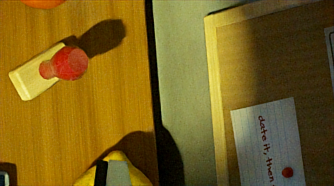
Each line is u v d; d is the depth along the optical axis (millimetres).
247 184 530
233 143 544
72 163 546
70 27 560
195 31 596
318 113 477
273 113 509
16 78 506
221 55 554
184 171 610
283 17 502
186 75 606
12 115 517
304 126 488
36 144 527
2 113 512
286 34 500
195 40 596
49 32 547
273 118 509
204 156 589
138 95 597
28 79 509
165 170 631
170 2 622
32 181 521
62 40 554
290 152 497
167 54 626
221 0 570
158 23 636
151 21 644
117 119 580
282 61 503
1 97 513
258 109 521
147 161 595
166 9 627
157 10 637
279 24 505
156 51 639
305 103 487
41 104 535
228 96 548
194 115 598
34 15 539
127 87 591
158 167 639
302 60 488
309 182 484
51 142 536
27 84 508
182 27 610
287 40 499
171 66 622
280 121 504
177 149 617
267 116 514
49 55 524
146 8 650
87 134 559
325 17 471
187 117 606
